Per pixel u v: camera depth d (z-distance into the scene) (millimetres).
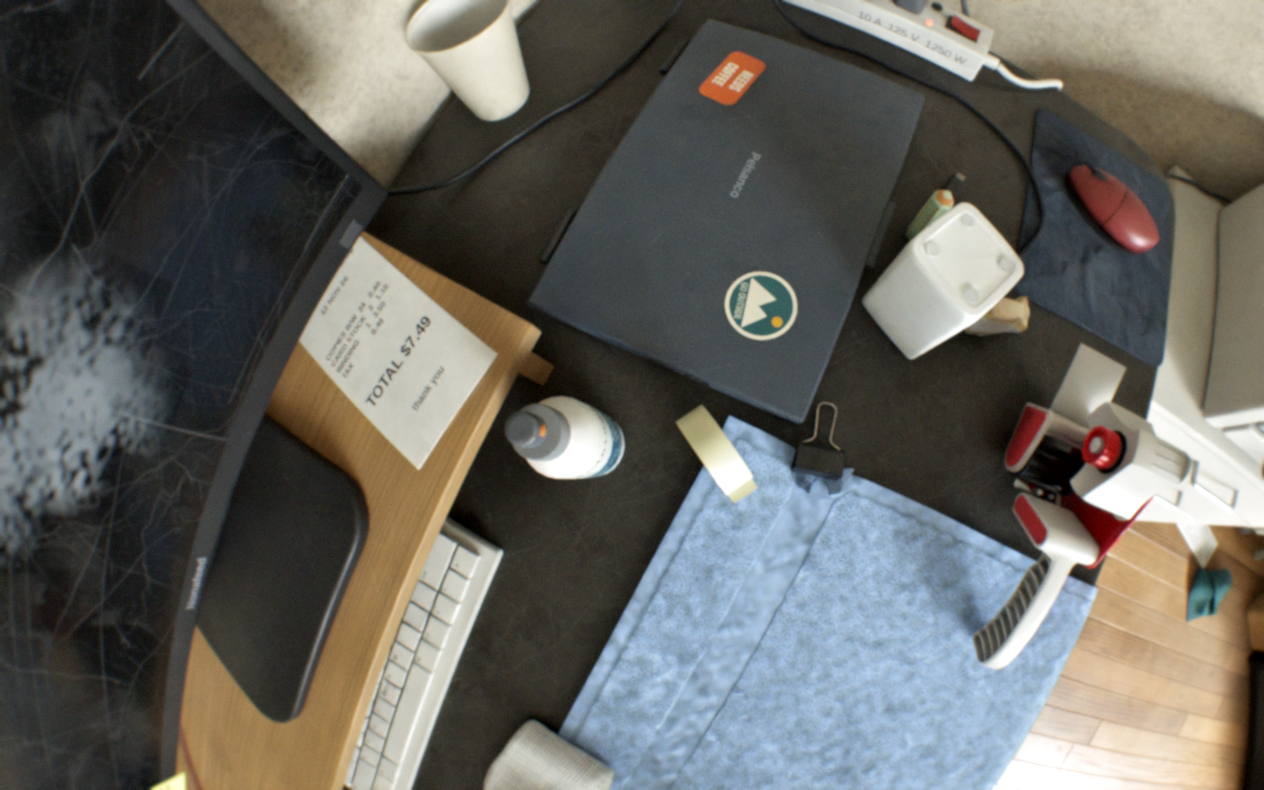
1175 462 212
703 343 340
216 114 112
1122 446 236
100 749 84
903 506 337
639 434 349
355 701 221
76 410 90
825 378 358
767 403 333
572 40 420
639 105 403
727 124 375
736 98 380
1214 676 937
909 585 325
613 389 354
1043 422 308
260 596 219
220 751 199
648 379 356
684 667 313
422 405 258
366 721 280
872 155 372
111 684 104
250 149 134
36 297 64
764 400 333
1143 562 1023
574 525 335
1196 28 368
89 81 57
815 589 325
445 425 256
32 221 55
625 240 354
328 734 214
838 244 355
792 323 343
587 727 301
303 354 263
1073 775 901
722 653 315
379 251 277
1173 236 393
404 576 239
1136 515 242
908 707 306
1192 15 358
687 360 337
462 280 370
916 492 343
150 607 137
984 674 311
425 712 292
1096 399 308
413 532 245
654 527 336
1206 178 543
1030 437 317
